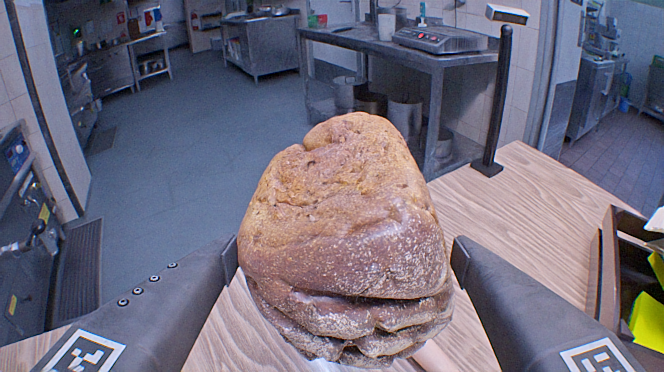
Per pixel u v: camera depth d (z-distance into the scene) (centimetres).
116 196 210.2
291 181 13.0
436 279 11.2
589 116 215.2
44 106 145.1
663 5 251.1
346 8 293.6
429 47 141.7
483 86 194.0
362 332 10.8
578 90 210.0
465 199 59.4
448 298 13.5
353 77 272.0
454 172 67.3
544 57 144.4
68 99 229.2
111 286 139.1
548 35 135.9
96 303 128.5
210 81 450.4
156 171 237.2
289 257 10.4
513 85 172.2
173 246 166.5
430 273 11.0
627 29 323.2
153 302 7.8
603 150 237.2
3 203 93.1
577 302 36.1
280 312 12.2
